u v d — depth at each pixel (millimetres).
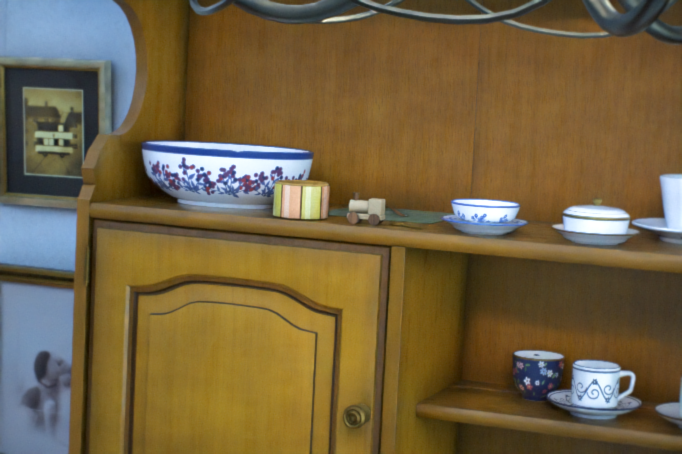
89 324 2236
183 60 2422
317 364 2118
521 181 2273
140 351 2208
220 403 2165
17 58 2524
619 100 2217
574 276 2257
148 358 2197
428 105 2310
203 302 2163
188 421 2183
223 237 2149
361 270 2081
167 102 2387
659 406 2118
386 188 2342
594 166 2236
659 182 2207
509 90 2269
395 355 2075
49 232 2562
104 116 2485
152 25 2327
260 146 2326
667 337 2219
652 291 2222
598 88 2226
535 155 2263
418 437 2170
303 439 2128
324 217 2141
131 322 2206
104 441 2228
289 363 2126
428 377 2187
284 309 2129
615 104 2219
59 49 2531
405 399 2109
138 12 2287
